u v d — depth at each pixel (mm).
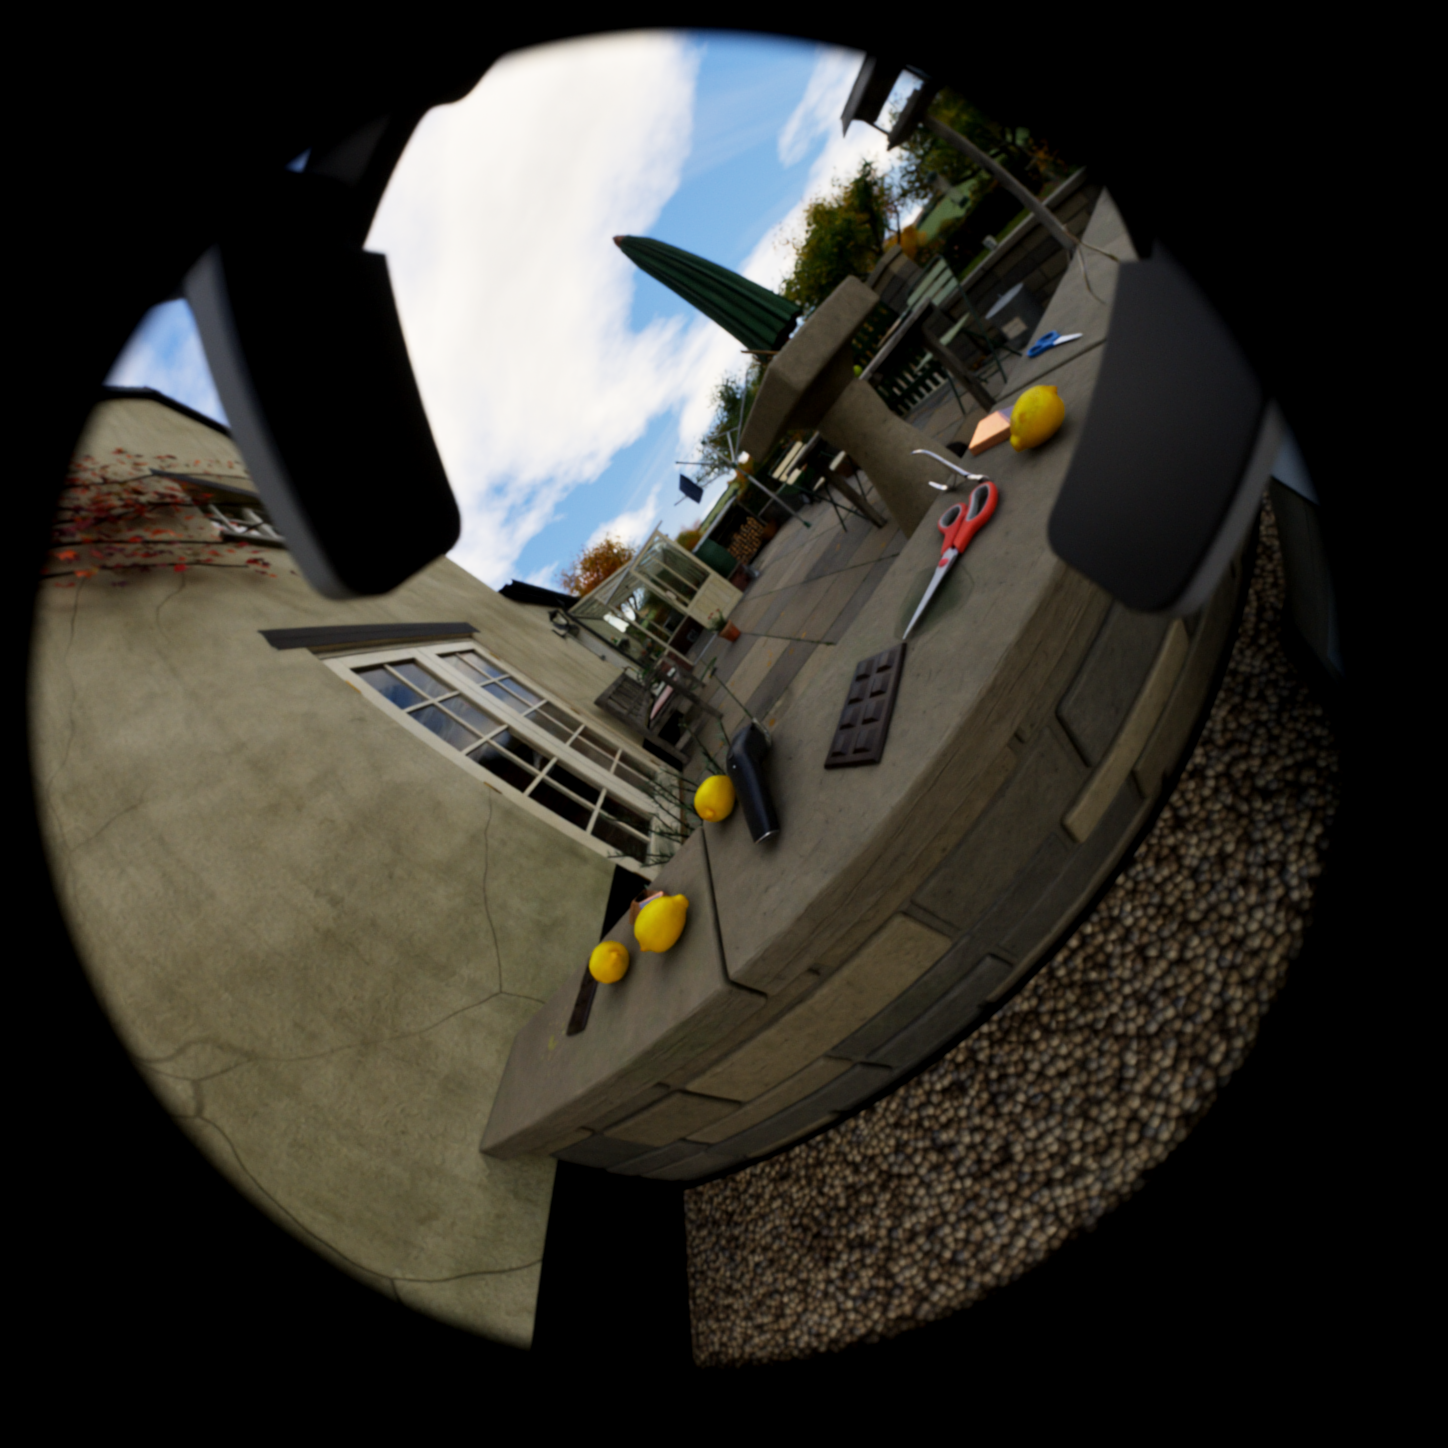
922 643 287
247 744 650
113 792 279
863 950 293
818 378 597
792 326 1501
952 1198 191
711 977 266
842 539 2667
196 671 626
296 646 1050
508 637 2914
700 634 8752
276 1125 192
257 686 793
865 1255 187
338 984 451
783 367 537
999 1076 270
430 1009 538
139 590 539
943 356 1221
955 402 1998
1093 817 277
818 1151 364
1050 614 195
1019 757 260
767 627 3165
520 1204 310
